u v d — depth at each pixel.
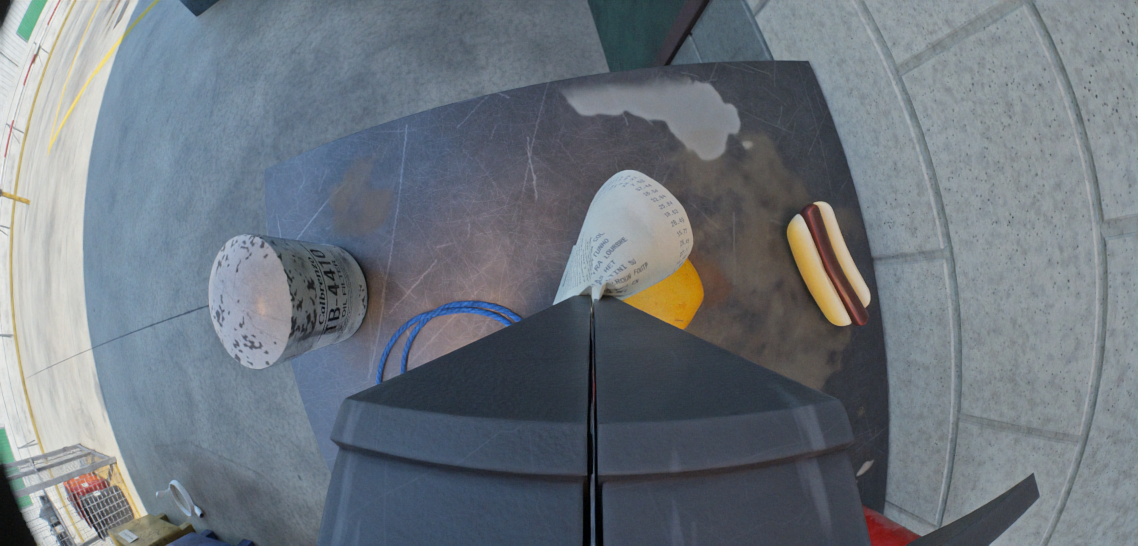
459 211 0.350
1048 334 0.170
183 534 0.613
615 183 0.169
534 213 0.361
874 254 0.421
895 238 0.380
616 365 0.050
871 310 0.414
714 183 0.392
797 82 0.427
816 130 0.423
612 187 0.168
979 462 0.240
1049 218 0.166
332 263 0.272
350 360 0.318
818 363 0.394
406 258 0.338
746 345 0.382
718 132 0.399
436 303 0.339
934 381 0.332
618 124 0.382
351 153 0.337
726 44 0.618
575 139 0.374
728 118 0.403
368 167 0.339
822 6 0.376
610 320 0.081
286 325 0.191
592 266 0.125
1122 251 0.080
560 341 0.063
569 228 0.365
